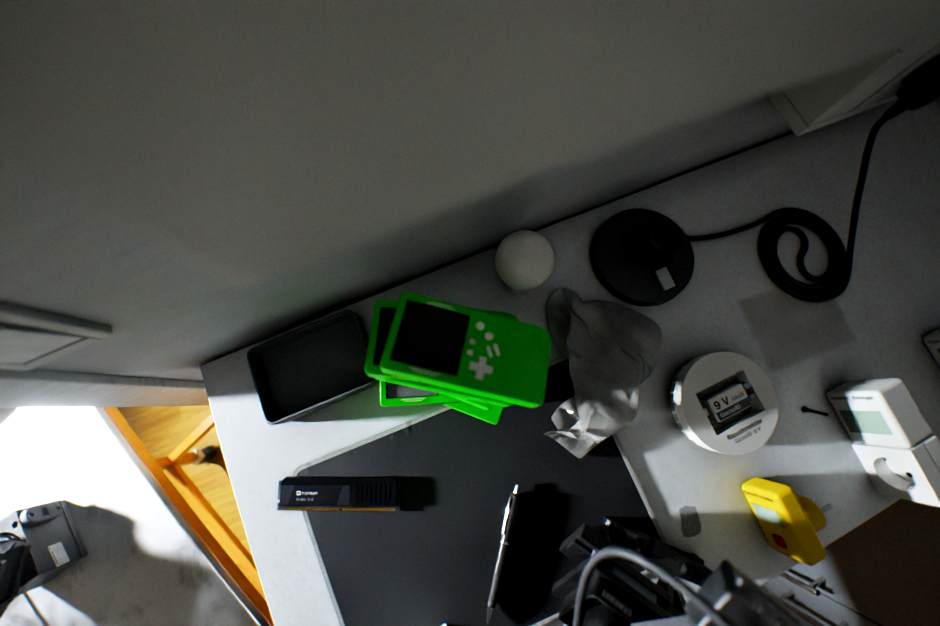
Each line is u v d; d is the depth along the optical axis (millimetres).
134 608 470
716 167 476
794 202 465
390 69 62
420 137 81
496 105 81
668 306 431
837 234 447
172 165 61
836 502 378
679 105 112
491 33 63
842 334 422
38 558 430
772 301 432
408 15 54
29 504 500
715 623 192
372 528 372
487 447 391
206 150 61
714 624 192
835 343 420
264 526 374
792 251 448
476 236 409
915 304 431
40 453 518
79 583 476
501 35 64
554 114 92
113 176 58
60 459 516
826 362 415
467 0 55
